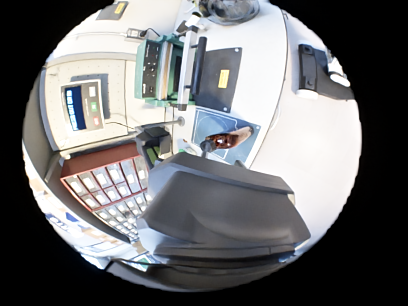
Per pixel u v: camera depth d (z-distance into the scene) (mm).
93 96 294
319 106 560
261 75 259
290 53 567
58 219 270
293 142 830
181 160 69
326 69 311
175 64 331
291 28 373
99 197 387
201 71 215
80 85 239
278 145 953
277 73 223
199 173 60
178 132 639
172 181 50
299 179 813
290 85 710
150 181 70
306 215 695
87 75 290
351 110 263
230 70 313
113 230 591
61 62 156
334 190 453
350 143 327
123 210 553
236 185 56
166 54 273
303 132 737
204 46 184
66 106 229
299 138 778
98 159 389
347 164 353
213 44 323
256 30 195
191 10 295
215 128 441
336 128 461
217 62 334
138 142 282
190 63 232
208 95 409
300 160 796
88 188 355
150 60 269
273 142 987
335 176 474
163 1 246
